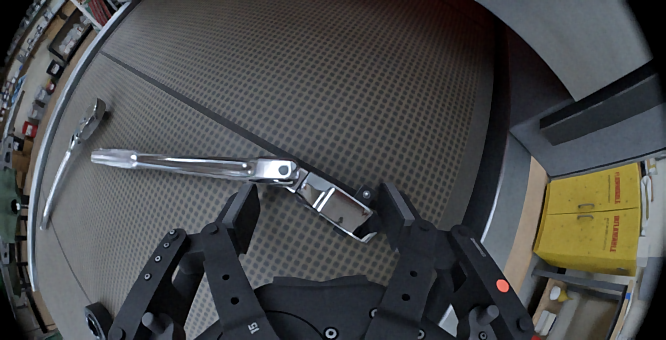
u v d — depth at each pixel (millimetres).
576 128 65
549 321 612
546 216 924
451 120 146
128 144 133
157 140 134
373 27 160
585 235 521
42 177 117
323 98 144
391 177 137
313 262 126
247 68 147
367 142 140
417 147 141
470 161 141
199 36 154
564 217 748
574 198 701
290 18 158
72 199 117
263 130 139
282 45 152
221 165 111
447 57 159
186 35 154
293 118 141
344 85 147
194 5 164
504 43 172
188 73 146
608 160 55
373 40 156
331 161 137
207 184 131
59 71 1033
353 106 144
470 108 150
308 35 155
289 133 139
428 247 68
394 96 147
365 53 153
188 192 129
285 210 130
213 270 51
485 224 124
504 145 136
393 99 147
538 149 120
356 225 96
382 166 138
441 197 136
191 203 128
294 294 53
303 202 111
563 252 653
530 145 124
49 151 122
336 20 159
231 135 137
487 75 159
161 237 122
